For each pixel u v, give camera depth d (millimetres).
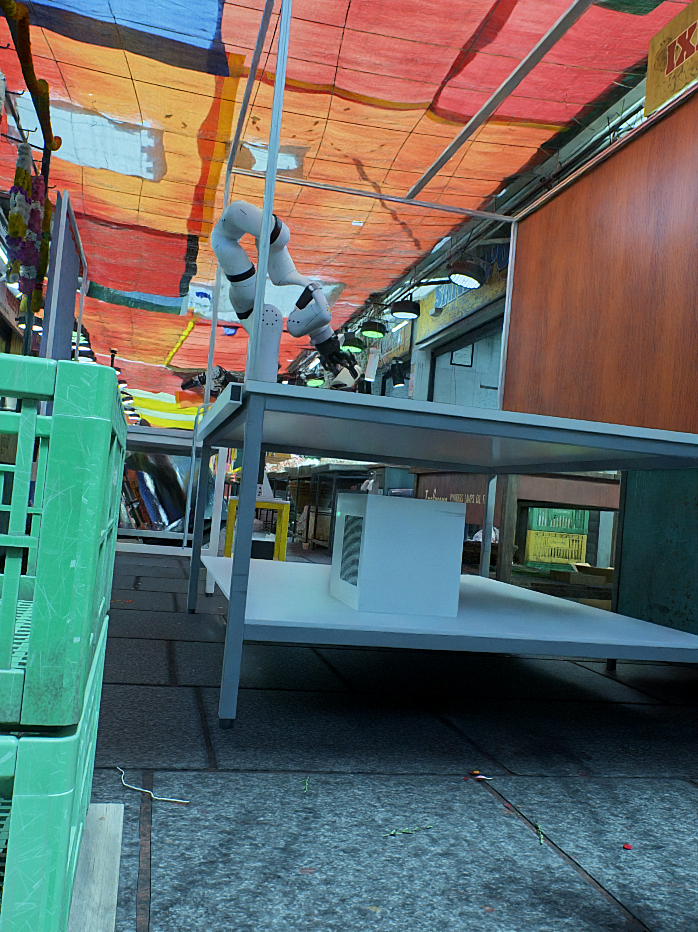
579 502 3955
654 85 2889
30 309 4523
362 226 6562
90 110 4907
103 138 5155
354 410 1801
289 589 2375
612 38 3830
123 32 4041
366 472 7637
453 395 10264
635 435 1943
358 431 2457
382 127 4886
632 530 2795
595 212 2984
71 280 4680
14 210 3547
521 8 3621
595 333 2901
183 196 6072
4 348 10887
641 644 1949
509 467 3390
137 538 6237
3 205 7300
